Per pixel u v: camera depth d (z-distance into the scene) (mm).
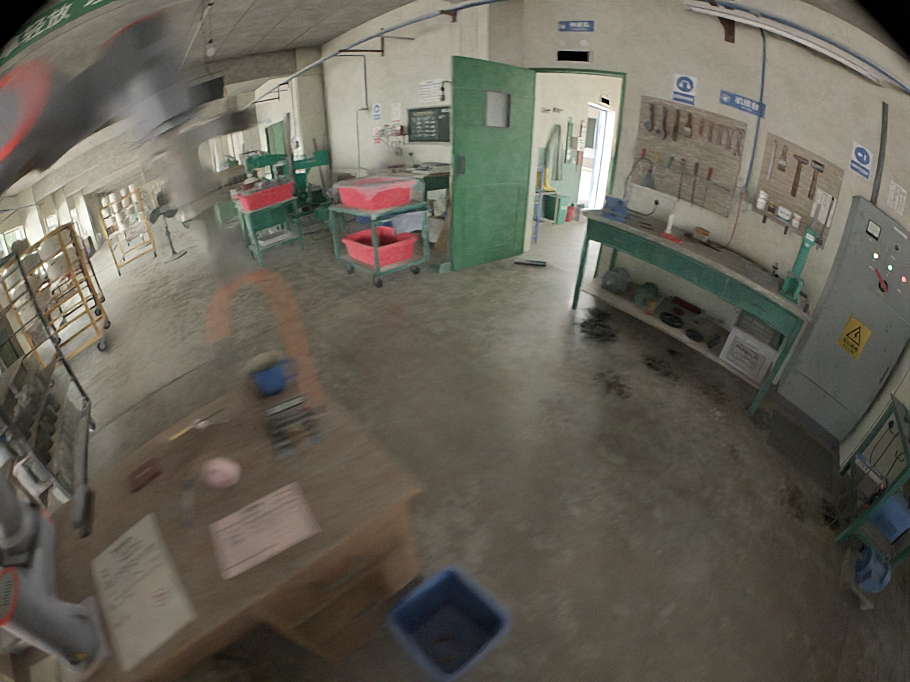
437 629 1176
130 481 658
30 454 861
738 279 1616
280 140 5710
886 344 1080
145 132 168
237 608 510
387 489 691
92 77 83
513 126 2483
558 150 4026
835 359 1477
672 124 1714
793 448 1730
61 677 310
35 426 992
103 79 94
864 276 1059
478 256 3274
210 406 858
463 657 1105
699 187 1890
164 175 248
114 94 118
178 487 675
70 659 317
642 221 2172
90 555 525
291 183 3272
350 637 982
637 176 2211
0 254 2283
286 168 3497
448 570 1065
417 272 3150
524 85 2214
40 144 76
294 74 3445
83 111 104
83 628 369
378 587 908
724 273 1693
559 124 3815
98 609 448
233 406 856
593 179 5474
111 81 102
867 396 1333
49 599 317
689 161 1818
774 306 1522
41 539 352
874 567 882
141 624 451
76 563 503
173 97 161
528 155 2784
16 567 270
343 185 2681
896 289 872
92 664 353
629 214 2245
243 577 551
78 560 509
